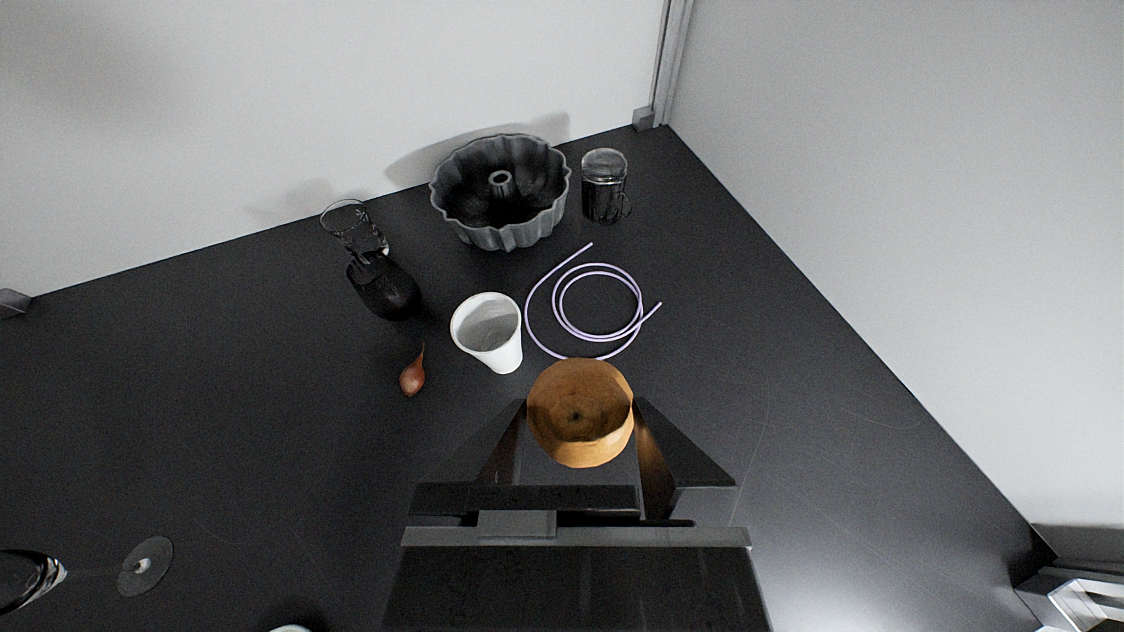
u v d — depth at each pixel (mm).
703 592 89
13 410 561
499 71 654
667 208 715
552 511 100
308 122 607
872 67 422
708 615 85
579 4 614
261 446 517
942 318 444
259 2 475
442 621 87
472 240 626
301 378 567
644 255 659
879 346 537
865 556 424
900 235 456
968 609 396
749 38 563
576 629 85
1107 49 274
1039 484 410
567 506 100
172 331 621
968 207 384
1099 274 316
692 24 665
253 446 518
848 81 451
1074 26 284
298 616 419
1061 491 394
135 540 465
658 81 760
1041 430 391
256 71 530
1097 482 364
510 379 551
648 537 98
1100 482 362
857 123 458
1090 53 282
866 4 406
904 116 409
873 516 443
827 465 474
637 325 578
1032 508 425
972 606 397
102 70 472
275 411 542
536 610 88
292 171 661
